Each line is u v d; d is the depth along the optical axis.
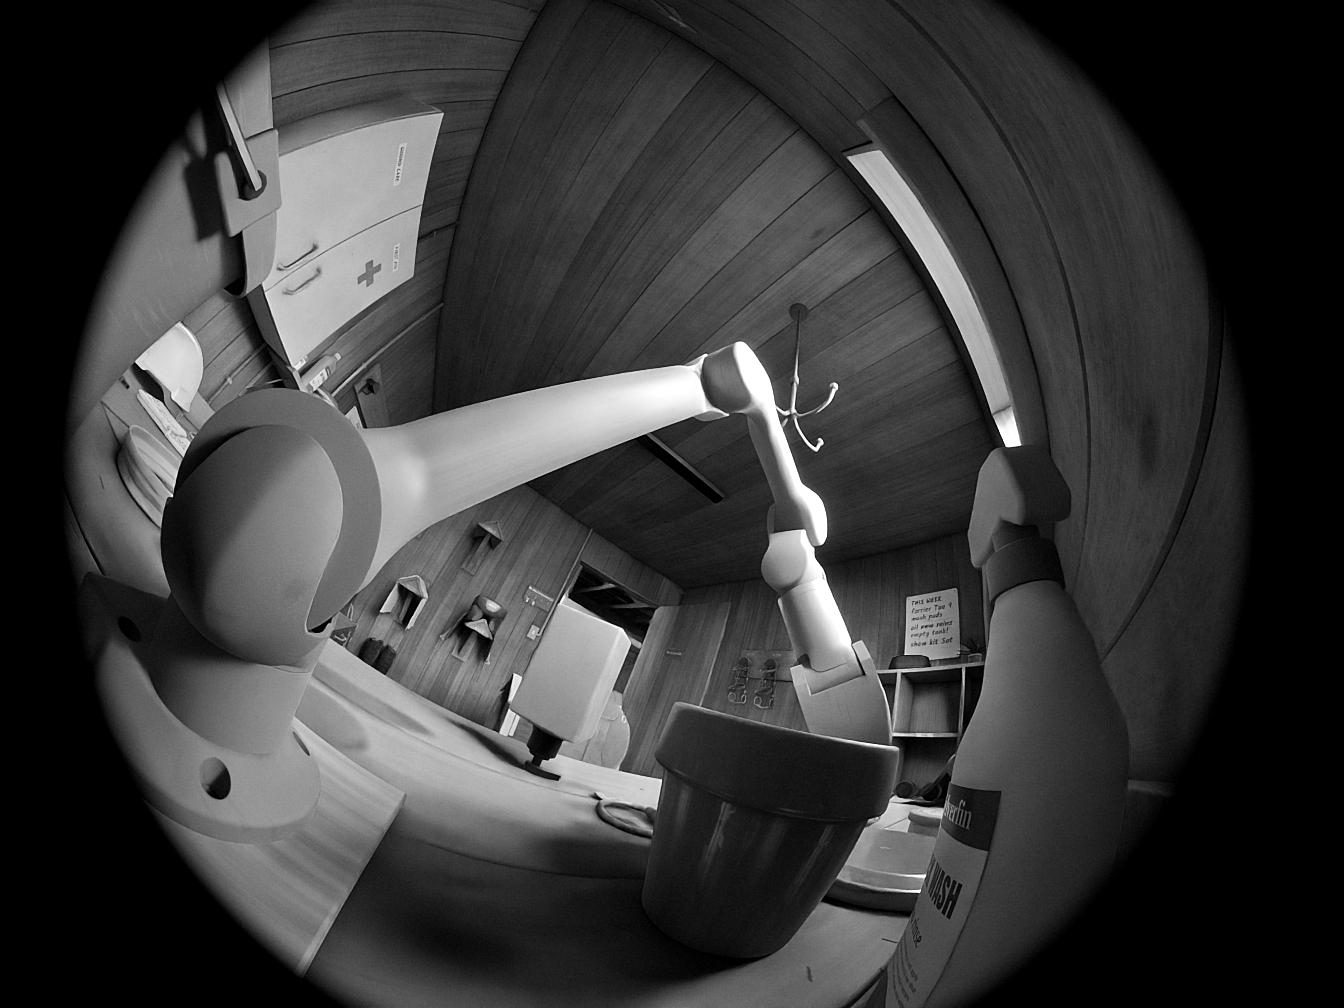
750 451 1.937
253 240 0.062
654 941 0.070
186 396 0.261
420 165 0.597
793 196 0.856
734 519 2.538
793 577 0.368
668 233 1.122
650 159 0.888
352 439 0.070
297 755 0.058
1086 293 0.072
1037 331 0.174
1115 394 0.081
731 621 3.101
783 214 0.922
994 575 0.088
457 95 0.562
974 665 1.043
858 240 0.886
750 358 0.310
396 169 0.532
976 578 1.479
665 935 0.076
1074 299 0.088
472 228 1.271
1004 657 0.064
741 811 0.102
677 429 2.006
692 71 0.576
